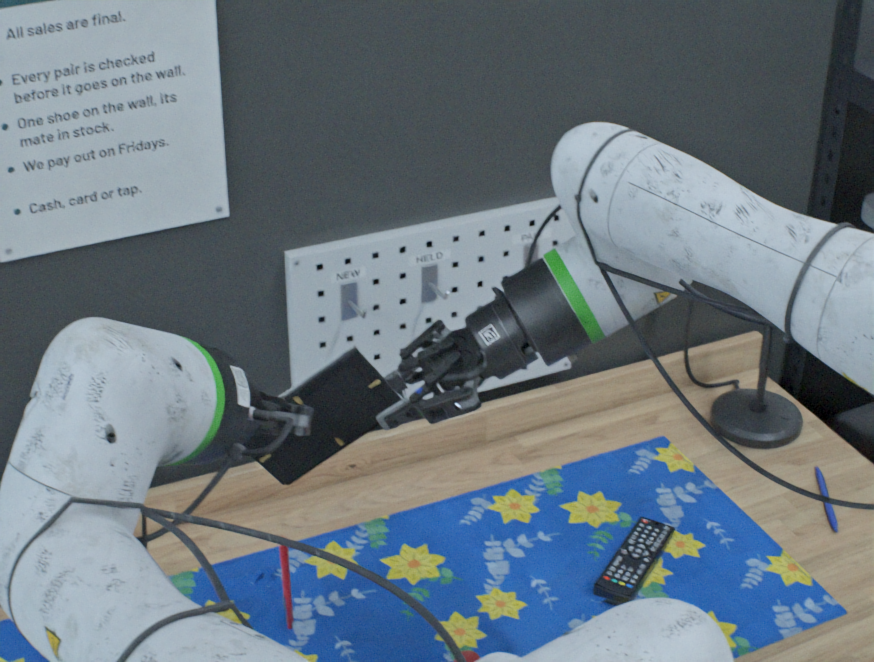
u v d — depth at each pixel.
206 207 1.575
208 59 1.485
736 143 1.895
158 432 0.940
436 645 1.566
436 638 1.576
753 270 1.095
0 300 1.518
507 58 1.661
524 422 1.932
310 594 1.640
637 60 1.749
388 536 1.738
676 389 1.240
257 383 1.735
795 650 1.558
